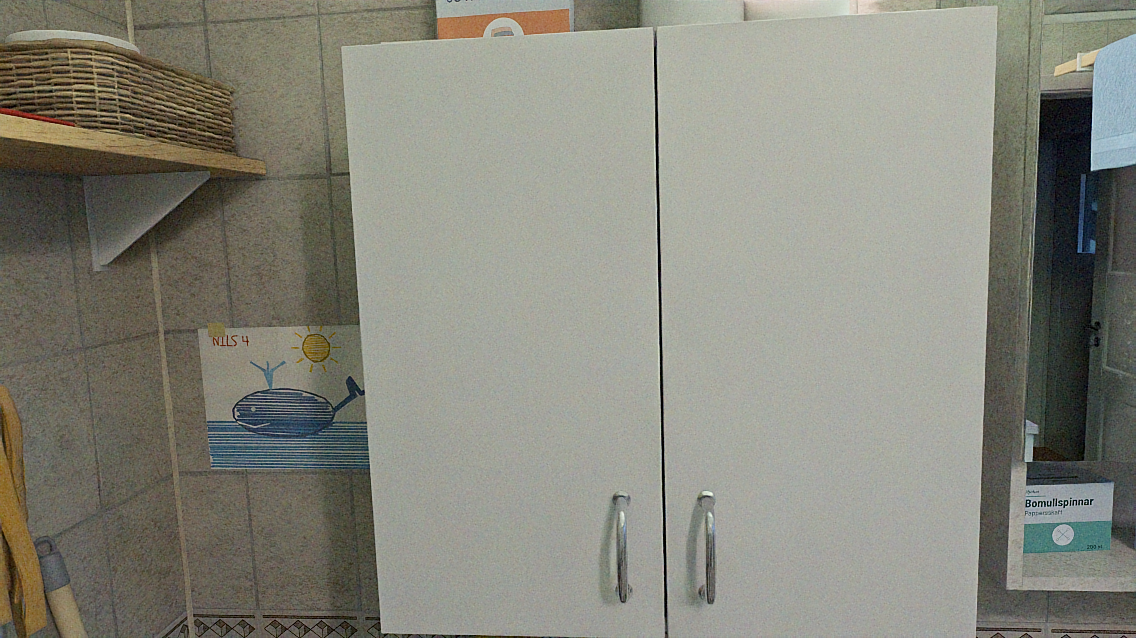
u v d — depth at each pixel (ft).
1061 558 2.792
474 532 2.501
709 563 2.285
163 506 3.392
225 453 3.440
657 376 2.374
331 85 3.183
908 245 2.249
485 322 2.407
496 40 2.292
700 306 2.333
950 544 2.350
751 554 2.417
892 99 2.202
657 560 2.451
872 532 2.369
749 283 2.310
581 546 2.470
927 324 2.273
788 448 2.362
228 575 3.521
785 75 2.223
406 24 3.119
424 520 2.513
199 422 3.439
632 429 2.404
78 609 2.702
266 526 3.470
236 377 3.388
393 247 2.406
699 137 2.270
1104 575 2.650
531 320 2.391
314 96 3.196
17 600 2.219
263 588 3.511
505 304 2.393
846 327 2.298
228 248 3.318
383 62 2.335
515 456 2.454
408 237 2.397
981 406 2.288
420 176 2.368
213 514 3.490
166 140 2.602
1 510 2.143
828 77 2.212
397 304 2.428
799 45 2.209
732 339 2.336
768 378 2.341
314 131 3.215
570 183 2.325
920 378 2.295
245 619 3.542
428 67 2.323
